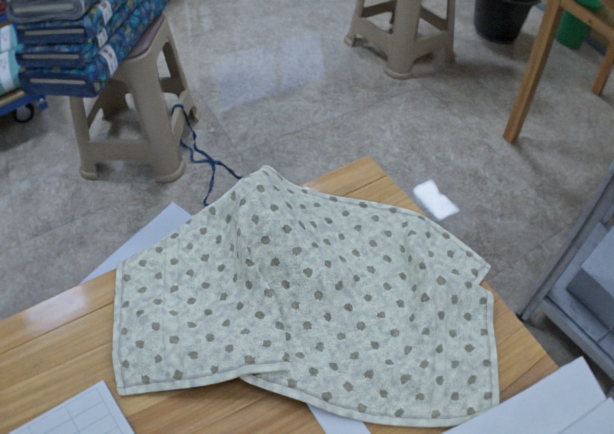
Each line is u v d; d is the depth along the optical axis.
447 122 1.824
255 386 0.533
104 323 0.572
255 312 0.570
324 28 2.221
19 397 0.498
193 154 1.685
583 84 2.062
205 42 2.134
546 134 1.812
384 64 2.047
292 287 0.591
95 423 0.483
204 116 1.811
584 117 1.901
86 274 1.372
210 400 0.519
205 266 0.626
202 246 0.644
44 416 0.481
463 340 0.565
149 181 1.605
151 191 1.578
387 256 0.642
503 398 0.521
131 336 0.543
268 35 2.172
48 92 1.158
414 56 1.937
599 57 2.245
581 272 1.131
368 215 0.683
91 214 1.513
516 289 1.373
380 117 1.827
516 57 2.155
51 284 1.343
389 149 1.721
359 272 0.624
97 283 0.608
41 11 0.982
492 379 0.532
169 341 0.538
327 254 0.616
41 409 0.493
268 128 1.773
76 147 1.706
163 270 0.620
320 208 0.678
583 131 1.840
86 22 1.003
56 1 0.958
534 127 1.834
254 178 0.634
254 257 0.605
